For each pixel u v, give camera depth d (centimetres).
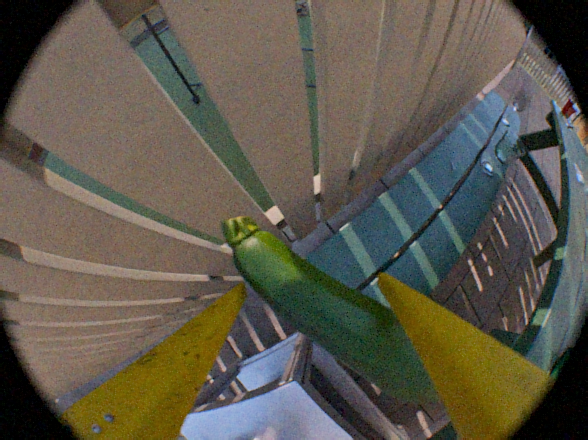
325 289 9.9
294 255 11.5
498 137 42.5
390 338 8.1
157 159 14.1
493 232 71.1
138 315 36.2
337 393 51.1
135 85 7.9
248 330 77.6
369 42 15.5
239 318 79.7
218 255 40.1
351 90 22.3
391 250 39.3
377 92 26.6
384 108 31.7
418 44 19.9
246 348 75.1
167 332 72.7
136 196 15.2
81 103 5.5
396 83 26.1
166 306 44.2
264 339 75.7
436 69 28.0
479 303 62.8
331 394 46.7
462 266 70.8
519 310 52.1
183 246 28.2
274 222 53.1
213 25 7.7
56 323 13.3
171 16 5.4
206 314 8.1
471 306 63.8
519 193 72.0
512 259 63.4
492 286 63.2
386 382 7.3
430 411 48.6
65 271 11.7
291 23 10.4
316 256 41.3
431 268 36.6
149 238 21.0
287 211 45.0
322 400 25.9
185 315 65.7
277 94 16.9
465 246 36.2
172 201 19.5
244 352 74.6
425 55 21.7
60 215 8.6
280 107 18.7
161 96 10.0
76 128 6.3
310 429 21.0
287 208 43.5
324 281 10.5
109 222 14.3
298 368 29.9
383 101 29.2
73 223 10.4
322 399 26.3
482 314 60.4
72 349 20.5
